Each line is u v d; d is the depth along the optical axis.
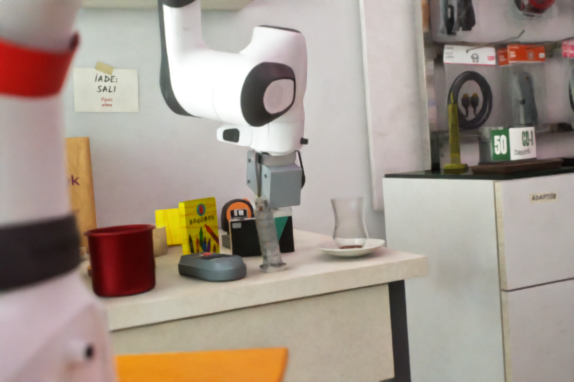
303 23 1.509
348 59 1.557
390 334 0.904
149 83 1.370
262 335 0.828
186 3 0.840
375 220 1.595
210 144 1.425
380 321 0.897
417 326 1.454
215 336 0.803
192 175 1.410
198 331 0.795
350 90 1.561
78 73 1.312
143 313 0.756
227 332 0.809
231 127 0.972
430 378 1.425
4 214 0.356
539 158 1.774
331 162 1.544
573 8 1.814
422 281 1.420
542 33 1.771
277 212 0.976
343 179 1.558
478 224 1.231
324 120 1.535
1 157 0.354
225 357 0.542
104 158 1.336
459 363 1.324
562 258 1.226
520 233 1.185
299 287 0.834
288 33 0.895
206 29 1.417
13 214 0.359
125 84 1.349
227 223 1.367
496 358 1.217
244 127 0.959
